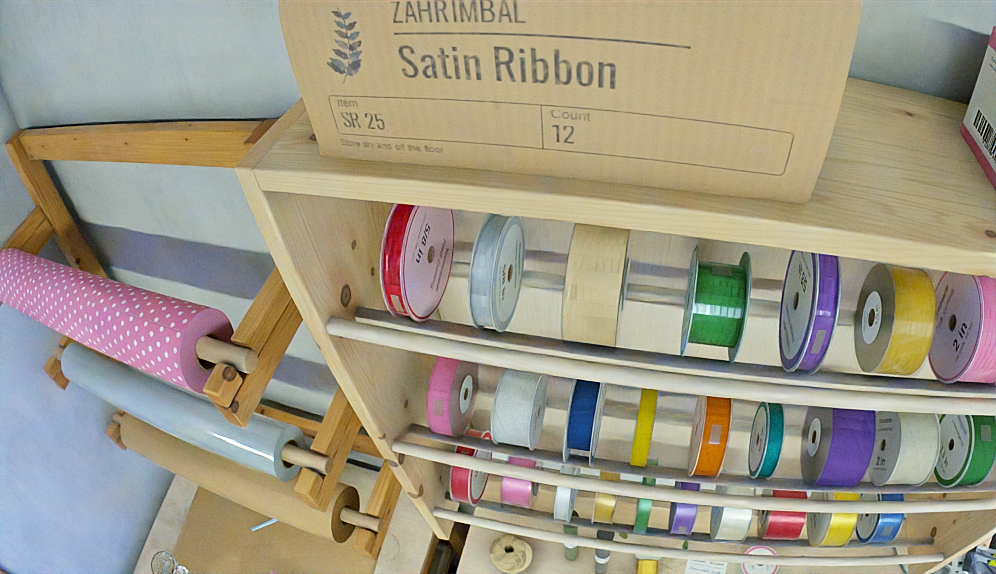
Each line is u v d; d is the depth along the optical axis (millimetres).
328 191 321
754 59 236
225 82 523
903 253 272
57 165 692
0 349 638
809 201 288
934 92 394
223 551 982
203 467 827
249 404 499
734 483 580
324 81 286
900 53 381
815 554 997
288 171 317
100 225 781
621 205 289
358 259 480
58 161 684
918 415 534
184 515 1029
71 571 733
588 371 407
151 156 560
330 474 669
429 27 253
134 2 457
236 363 484
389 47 264
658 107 263
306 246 397
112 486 924
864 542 672
